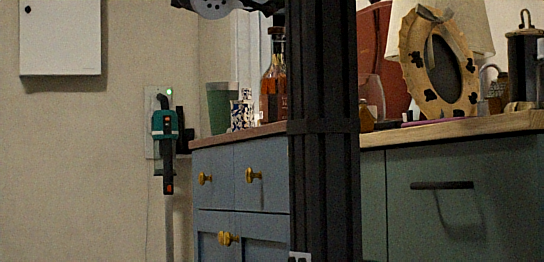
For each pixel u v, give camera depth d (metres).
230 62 4.665
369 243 1.910
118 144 5.129
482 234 1.510
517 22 2.347
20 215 5.013
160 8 5.204
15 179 5.015
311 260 1.346
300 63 1.374
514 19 2.359
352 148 1.370
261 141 2.601
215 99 3.260
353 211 1.366
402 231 1.773
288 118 1.406
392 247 1.812
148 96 5.159
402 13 2.237
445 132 1.588
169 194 4.941
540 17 2.256
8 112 5.022
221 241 2.847
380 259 1.862
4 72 5.027
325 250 1.360
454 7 2.204
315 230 1.349
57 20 4.986
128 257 5.115
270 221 2.537
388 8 2.514
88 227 5.080
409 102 2.485
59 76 5.057
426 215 1.685
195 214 3.280
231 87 3.262
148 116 5.142
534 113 1.362
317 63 1.370
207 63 5.064
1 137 5.010
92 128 5.105
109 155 5.117
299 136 1.376
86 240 5.075
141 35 5.177
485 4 2.485
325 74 1.363
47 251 5.033
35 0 4.967
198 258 3.255
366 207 1.922
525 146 1.396
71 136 5.082
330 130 1.359
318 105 1.368
